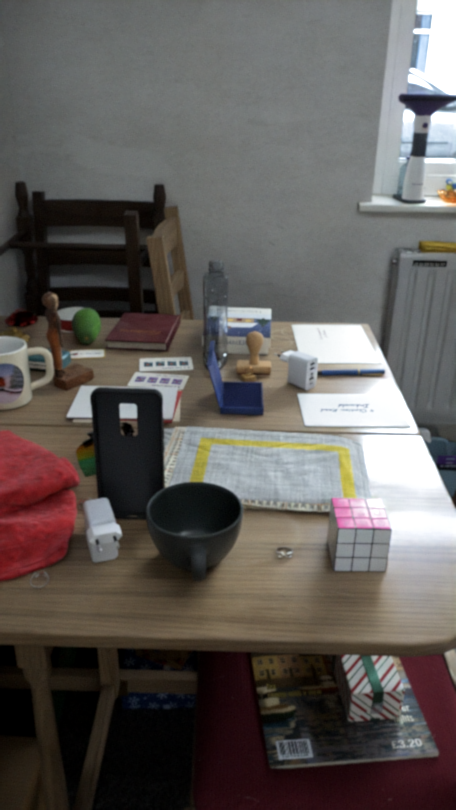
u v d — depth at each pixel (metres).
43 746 0.863
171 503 0.783
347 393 1.157
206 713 0.911
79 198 2.034
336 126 1.930
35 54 1.870
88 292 2.089
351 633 0.666
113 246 1.755
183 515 0.792
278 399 1.132
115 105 1.921
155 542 0.724
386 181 2.116
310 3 1.801
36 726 0.852
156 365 1.249
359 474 0.911
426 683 0.953
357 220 2.042
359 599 0.709
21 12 1.827
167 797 1.293
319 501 0.841
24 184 1.874
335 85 1.885
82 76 1.890
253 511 0.846
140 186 2.015
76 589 0.716
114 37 1.847
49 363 1.105
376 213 2.032
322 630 0.669
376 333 2.196
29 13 1.827
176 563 0.725
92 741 1.183
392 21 1.928
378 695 0.869
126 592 0.713
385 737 0.867
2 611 0.685
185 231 2.069
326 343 1.364
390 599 0.709
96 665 1.575
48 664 0.812
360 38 1.834
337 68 1.866
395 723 0.886
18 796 1.133
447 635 0.666
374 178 2.113
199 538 0.695
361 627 0.673
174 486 0.779
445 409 2.186
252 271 2.118
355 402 1.121
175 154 1.974
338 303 2.156
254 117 1.925
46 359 1.101
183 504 0.790
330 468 0.908
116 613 0.685
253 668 0.967
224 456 0.931
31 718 1.445
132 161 1.985
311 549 0.781
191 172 1.994
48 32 1.846
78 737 1.406
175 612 0.688
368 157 1.964
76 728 1.425
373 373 1.225
